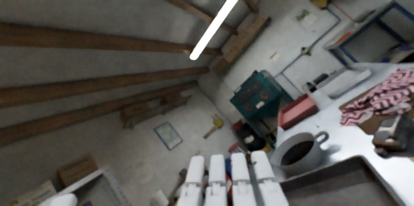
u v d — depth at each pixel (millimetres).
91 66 1299
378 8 1644
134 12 1187
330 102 732
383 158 306
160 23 1489
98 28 1078
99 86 1415
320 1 1935
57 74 1118
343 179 337
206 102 3617
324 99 818
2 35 643
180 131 2473
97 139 1587
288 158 571
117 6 1049
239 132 3059
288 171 487
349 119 495
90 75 1369
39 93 1034
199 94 3666
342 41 1753
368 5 1865
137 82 1815
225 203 83
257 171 103
